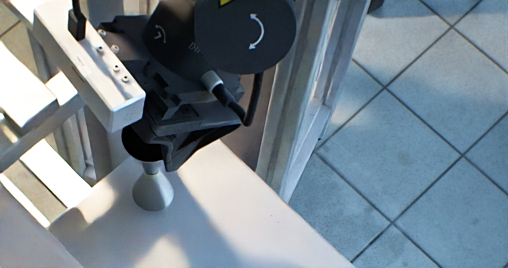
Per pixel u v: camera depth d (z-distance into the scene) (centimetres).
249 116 60.4
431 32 186.7
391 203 174.4
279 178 127.5
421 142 178.6
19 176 175.0
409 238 172.3
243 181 81.2
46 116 71.9
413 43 185.8
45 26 57.3
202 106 65.3
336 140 178.5
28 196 173.7
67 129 145.3
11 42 184.4
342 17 141.1
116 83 55.9
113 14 67.3
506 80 183.4
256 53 53.1
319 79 158.7
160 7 60.7
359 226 172.8
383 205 174.2
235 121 66.4
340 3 138.4
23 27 185.6
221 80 62.2
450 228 172.9
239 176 81.3
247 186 81.0
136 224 79.7
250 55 53.2
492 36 186.6
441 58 184.7
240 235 79.5
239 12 51.3
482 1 189.2
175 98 60.1
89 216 79.9
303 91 105.4
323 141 178.5
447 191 175.3
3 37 184.8
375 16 187.7
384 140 178.6
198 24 51.9
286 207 80.4
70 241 79.1
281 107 110.8
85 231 79.4
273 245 79.3
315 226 172.6
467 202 174.7
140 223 79.7
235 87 64.5
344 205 174.1
